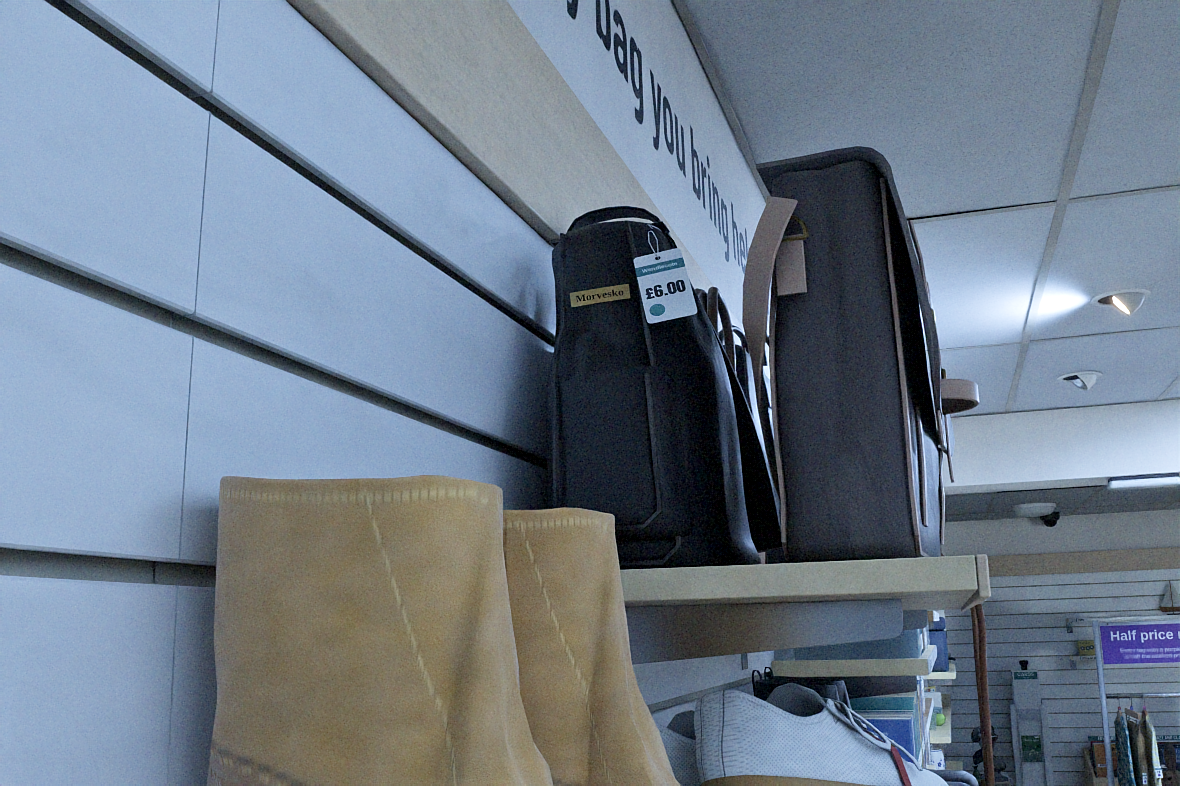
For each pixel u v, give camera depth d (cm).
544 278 81.3
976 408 431.1
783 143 191.1
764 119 181.7
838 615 66.8
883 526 57.2
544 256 81.7
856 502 58.0
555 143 83.0
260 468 45.1
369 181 56.4
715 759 64.6
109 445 36.8
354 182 54.9
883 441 58.6
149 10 40.6
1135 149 193.2
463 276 68.0
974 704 739.8
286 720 34.5
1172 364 361.7
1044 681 727.2
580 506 62.9
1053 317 302.0
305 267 49.8
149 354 39.1
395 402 59.5
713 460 67.1
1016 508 668.5
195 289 42.0
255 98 47.0
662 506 61.8
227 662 36.8
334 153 53.2
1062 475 428.5
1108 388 397.6
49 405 34.3
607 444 63.2
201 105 45.2
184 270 41.5
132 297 40.2
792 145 191.9
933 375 60.7
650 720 46.8
